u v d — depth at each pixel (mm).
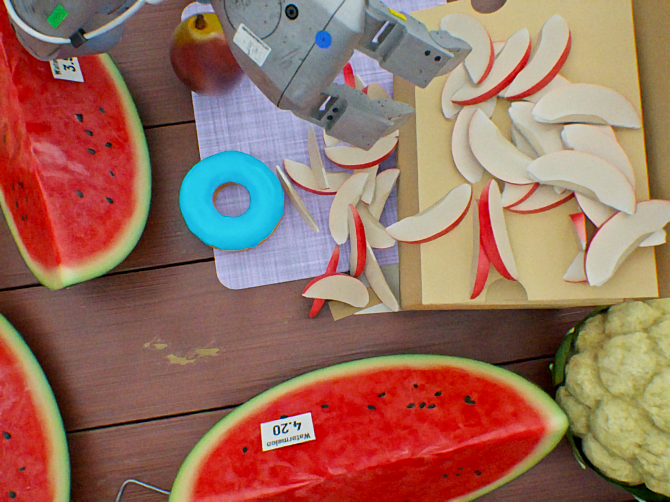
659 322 459
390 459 447
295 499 452
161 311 568
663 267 404
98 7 395
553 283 413
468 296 437
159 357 562
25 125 479
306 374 537
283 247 577
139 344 563
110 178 522
